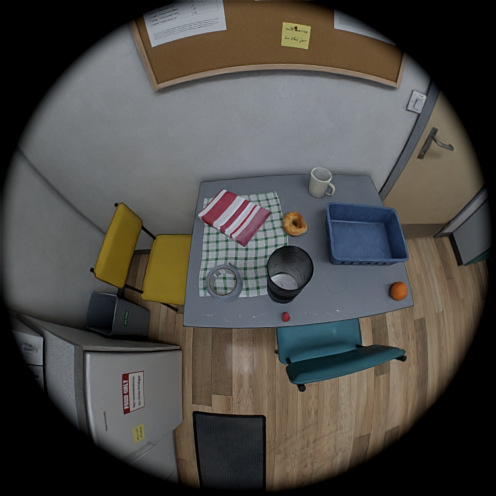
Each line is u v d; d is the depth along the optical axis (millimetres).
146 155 671
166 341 1199
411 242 1299
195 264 646
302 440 776
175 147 654
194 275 628
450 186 691
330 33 261
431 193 786
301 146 658
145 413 582
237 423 889
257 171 783
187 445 808
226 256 646
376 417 745
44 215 677
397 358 379
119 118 497
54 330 471
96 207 940
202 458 746
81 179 723
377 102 435
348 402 860
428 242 1267
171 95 462
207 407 962
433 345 874
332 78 401
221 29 280
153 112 507
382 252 577
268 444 792
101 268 631
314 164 734
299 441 775
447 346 820
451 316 922
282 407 922
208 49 333
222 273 613
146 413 589
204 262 644
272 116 551
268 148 674
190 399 994
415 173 685
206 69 390
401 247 511
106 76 340
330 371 400
